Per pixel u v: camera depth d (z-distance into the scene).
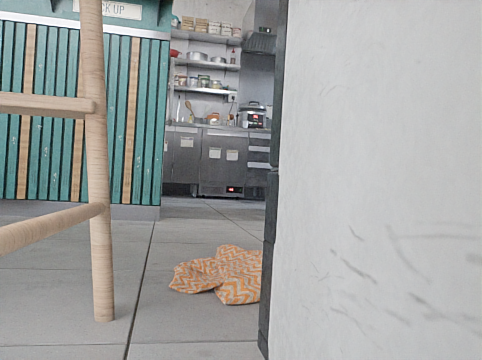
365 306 0.207
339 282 0.238
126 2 1.835
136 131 1.863
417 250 0.168
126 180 1.840
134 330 0.559
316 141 0.289
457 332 0.143
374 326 0.197
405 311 0.173
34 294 0.692
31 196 1.763
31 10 1.757
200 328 0.581
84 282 0.786
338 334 0.235
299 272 0.307
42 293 0.700
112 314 0.589
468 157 0.143
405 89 0.184
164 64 1.871
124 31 1.831
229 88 5.011
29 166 1.775
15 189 1.760
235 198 4.724
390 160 0.192
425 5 0.173
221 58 4.733
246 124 4.406
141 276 0.860
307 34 0.323
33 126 1.763
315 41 0.303
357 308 0.215
